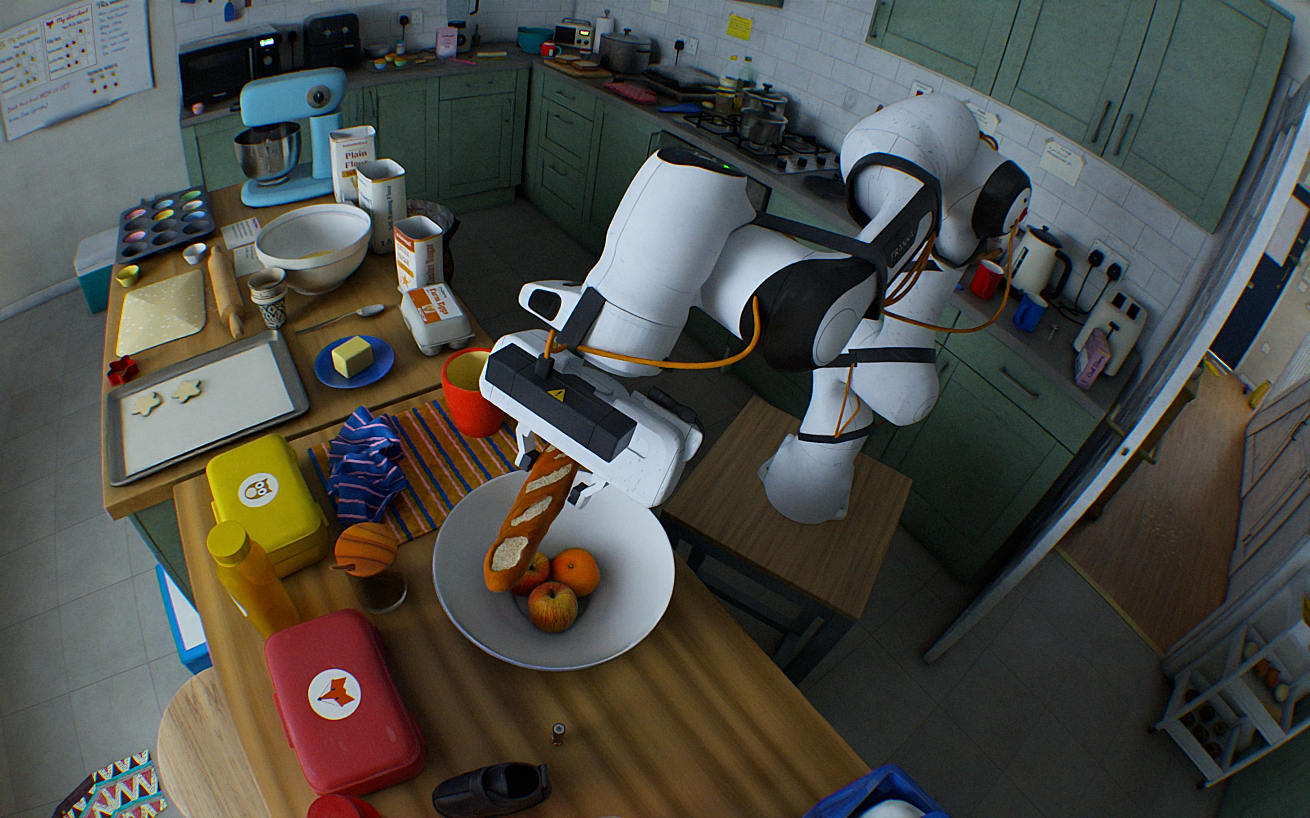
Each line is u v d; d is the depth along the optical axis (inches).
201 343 41.29
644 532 31.48
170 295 44.80
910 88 78.75
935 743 60.16
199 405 36.52
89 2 64.92
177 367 38.36
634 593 30.04
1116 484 85.29
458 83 110.25
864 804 21.56
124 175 93.58
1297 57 30.00
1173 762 55.28
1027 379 59.71
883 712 63.08
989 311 62.15
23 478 63.79
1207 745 52.16
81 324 90.64
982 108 70.86
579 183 118.67
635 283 18.07
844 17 81.94
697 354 107.30
